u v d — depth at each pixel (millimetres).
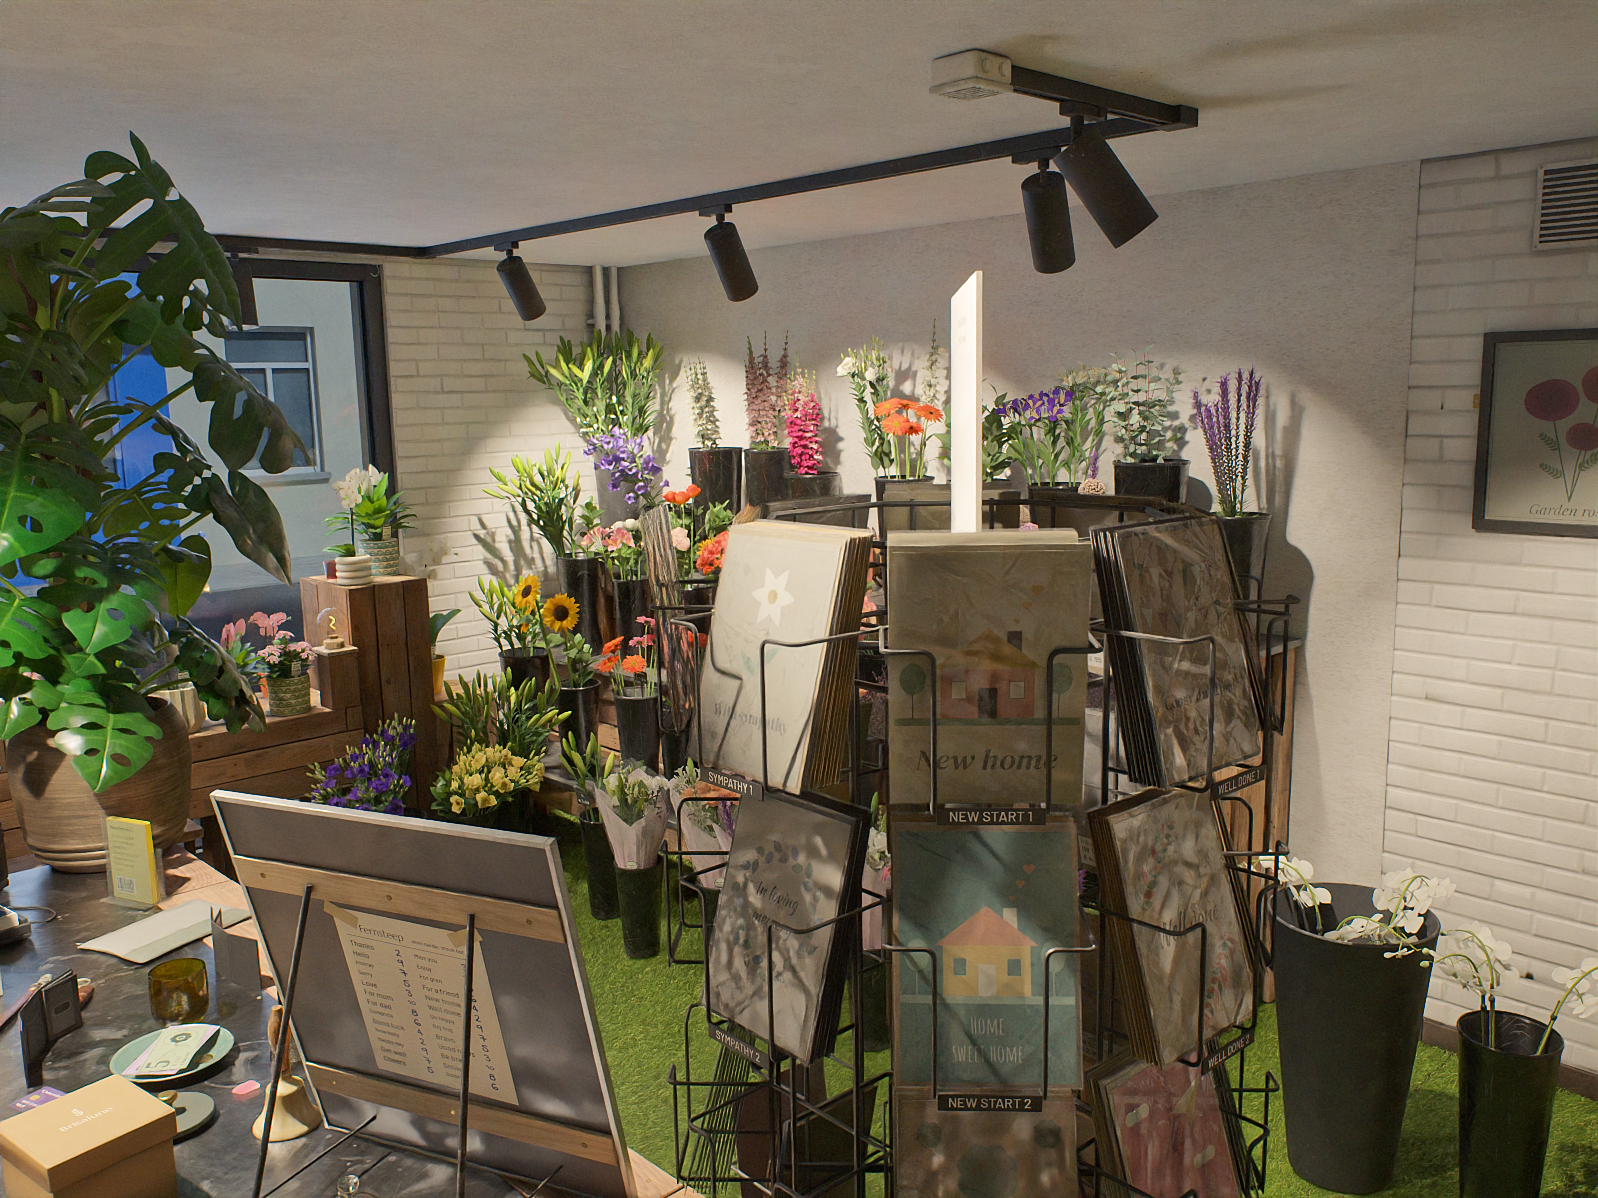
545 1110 1452
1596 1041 3277
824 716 874
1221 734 906
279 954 1529
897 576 800
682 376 5548
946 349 4498
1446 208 3289
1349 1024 2814
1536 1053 2747
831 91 2420
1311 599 3667
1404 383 3412
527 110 2531
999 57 2169
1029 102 2549
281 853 1448
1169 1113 963
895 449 4725
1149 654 865
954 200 3886
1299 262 3572
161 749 2554
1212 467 3557
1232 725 916
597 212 3992
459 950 1395
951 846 887
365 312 5059
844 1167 1134
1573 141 3071
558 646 5655
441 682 5063
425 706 4802
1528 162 3140
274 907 1495
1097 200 2407
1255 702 997
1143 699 865
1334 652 3638
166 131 2662
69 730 2335
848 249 4769
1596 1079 3275
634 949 4201
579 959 1329
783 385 4918
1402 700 3520
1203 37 2091
